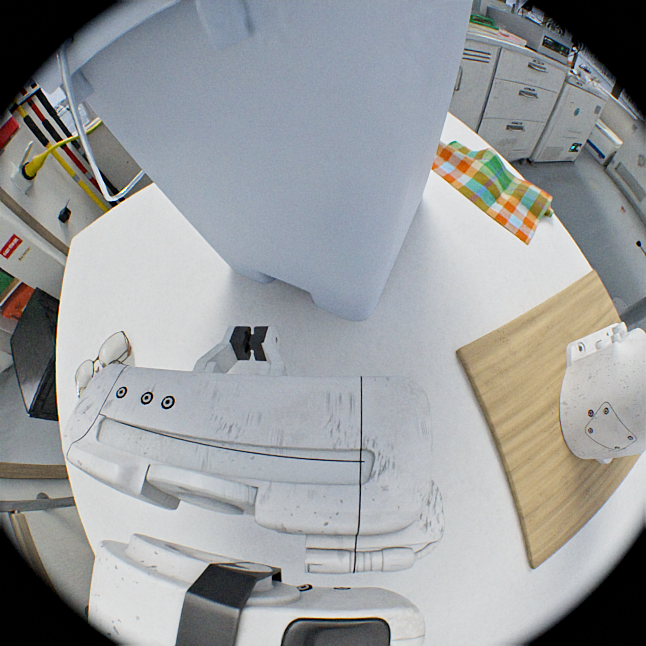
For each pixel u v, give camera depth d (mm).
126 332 333
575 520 172
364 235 146
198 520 240
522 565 175
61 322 360
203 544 228
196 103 88
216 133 106
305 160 105
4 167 365
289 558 220
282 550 224
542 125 1028
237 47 56
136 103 92
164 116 101
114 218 433
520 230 330
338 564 75
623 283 1016
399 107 70
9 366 1234
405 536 83
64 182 771
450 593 180
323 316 312
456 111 933
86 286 378
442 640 146
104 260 393
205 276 349
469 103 889
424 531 83
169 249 376
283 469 99
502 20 541
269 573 73
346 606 52
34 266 853
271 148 105
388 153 91
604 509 169
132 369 136
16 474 296
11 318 1063
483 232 335
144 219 413
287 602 58
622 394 142
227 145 113
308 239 174
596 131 1260
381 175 102
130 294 356
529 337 266
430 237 338
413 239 338
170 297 344
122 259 385
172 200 205
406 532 84
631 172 1064
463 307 300
